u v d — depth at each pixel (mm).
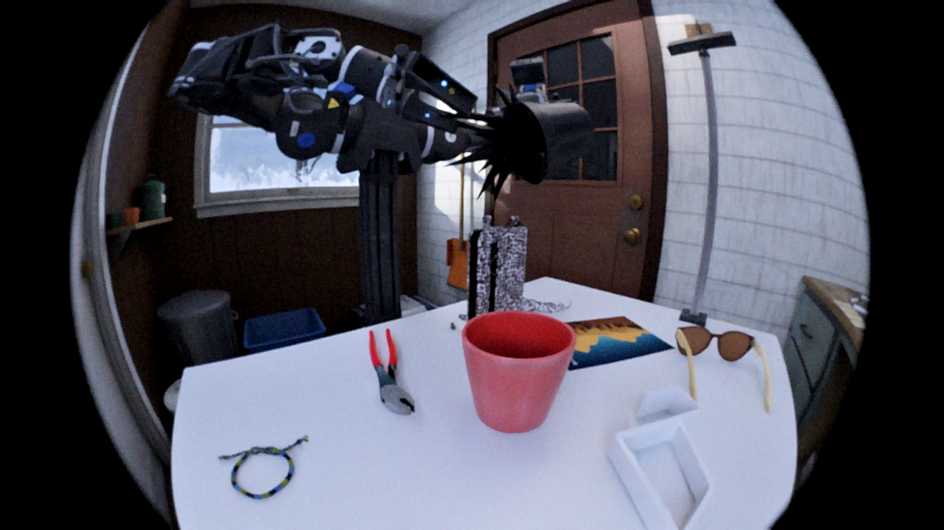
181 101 215
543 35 1167
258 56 224
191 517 79
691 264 883
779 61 415
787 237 583
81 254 272
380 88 275
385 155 516
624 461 176
